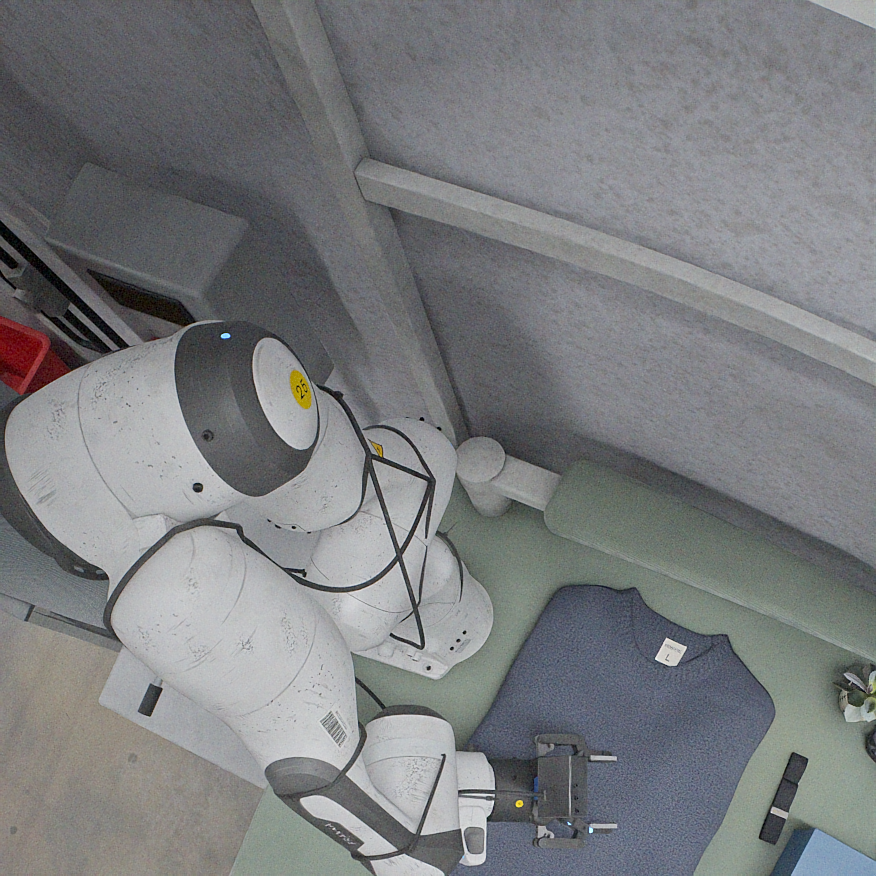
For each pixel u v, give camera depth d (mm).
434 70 440
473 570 1035
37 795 1818
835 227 442
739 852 1018
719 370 672
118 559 375
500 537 1038
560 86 417
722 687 1007
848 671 1030
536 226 512
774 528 963
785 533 963
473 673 1029
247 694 434
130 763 1823
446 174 533
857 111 359
